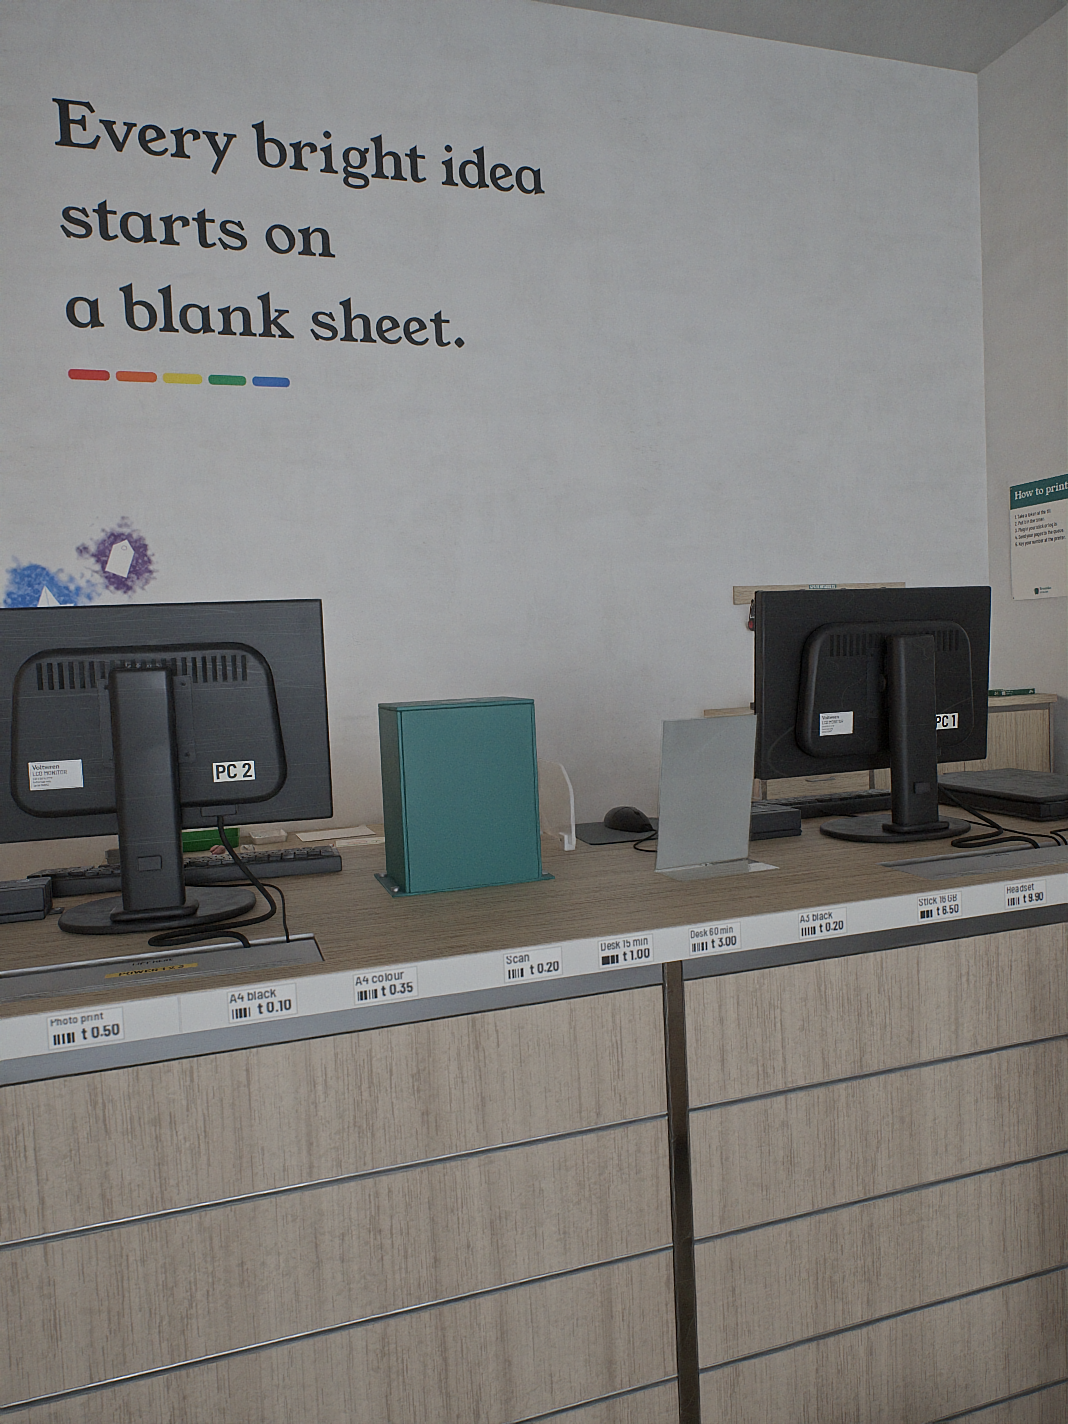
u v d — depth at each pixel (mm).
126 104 4153
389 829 1454
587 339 4801
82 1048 981
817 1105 1240
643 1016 1164
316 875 1520
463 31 4573
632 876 1420
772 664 1600
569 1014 1136
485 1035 1106
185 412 4260
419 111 4523
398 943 1135
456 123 4576
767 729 1608
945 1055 1297
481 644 4688
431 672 4619
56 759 1271
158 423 4229
